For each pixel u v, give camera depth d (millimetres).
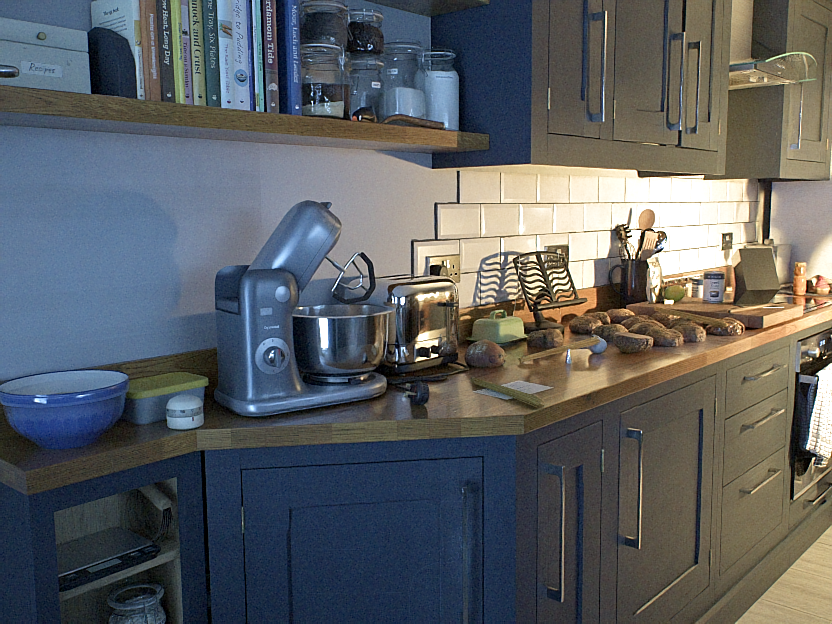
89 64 1472
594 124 2266
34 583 1307
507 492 1605
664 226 3386
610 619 1956
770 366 2684
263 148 1836
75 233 1529
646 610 2105
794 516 3005
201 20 1483
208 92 1500
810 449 2865
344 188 2030
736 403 2478
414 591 1613
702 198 3646
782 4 3354
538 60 2038
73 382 1498
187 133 1592
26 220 1461
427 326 1946
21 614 1356
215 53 1503
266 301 1545
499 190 2504
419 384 1629
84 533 1557
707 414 2313
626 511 1978
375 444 1556
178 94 1455
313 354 1649
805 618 2580
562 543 1688
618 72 2339
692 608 2337
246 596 1705
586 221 2907
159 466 1458
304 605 1586
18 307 1462
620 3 2315
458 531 1601
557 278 2559
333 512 1570
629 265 3017
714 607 2435
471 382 1854
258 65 1575
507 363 2074
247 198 1814
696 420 2280
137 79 1434
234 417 1565
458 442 1578
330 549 1579
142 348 1650
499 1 2063
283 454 1534
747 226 4082
